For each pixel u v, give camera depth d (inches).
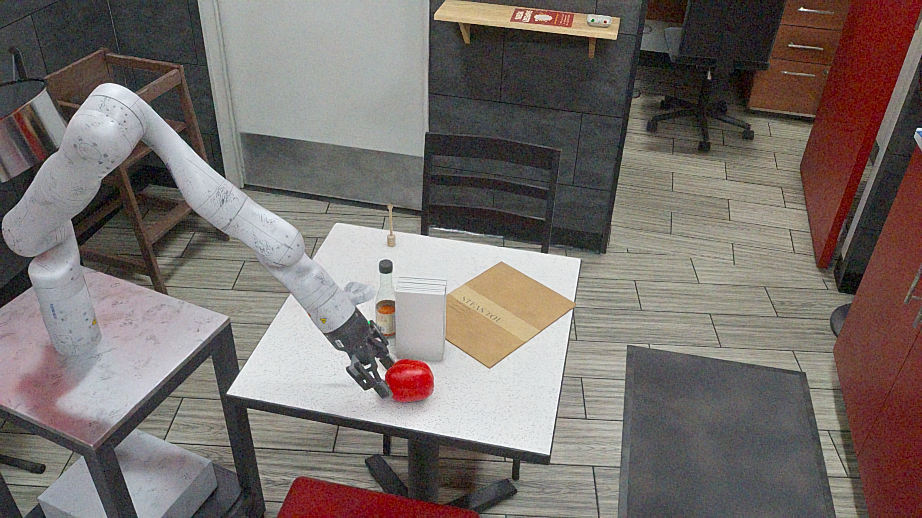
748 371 102.32
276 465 87.68
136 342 63.26
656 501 85.06
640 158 150.07
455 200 124.62
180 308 66.94
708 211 135.06
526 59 108.63
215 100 123.70
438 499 84.68
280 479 86.13
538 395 56.90
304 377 57.62
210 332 64.56
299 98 124.35
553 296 66.17
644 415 95.41
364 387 53.14
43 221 51.58
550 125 113.48
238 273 116.45
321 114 125.10
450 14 101.02
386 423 54.24
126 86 126.57
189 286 113.49
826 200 123.29
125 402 57.89
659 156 151.01
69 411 56.95
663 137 157.94
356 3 113.12
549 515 83.44
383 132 124.38
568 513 83.71
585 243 123.41
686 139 157.38
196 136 112.94
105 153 43.55
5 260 106.27
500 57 109.34
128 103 44.17
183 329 64.75
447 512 61.10
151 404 59.61
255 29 119.19
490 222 125.29
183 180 46.87
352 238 72.55
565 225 122.55
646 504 84.71
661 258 123.07
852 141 114.10
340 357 59.49
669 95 175.04
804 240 128.62
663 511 84.02
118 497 58.61
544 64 108.45
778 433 93.61
